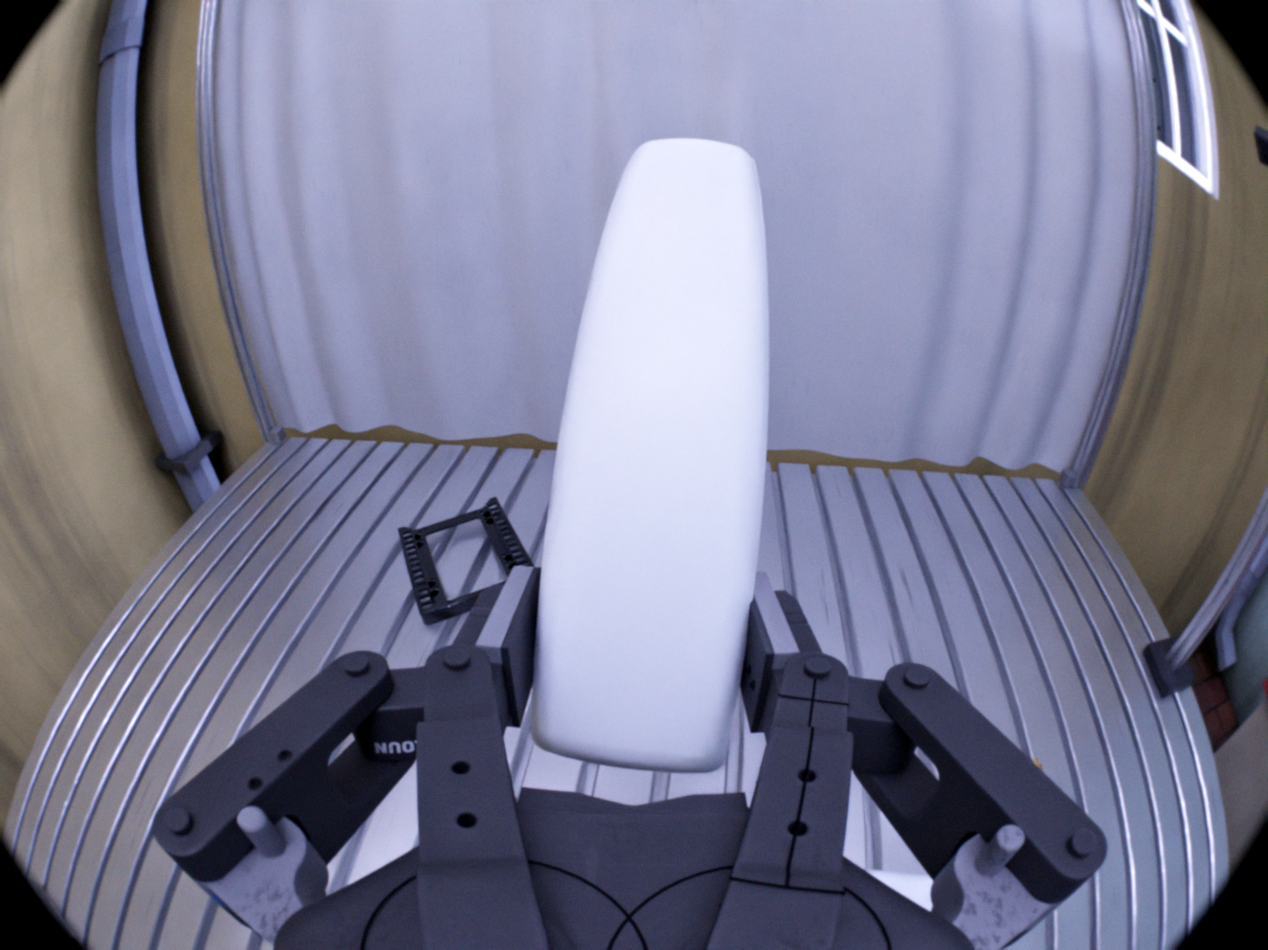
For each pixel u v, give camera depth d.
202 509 0.491
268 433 0.613
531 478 0.533
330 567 0.420
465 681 0.080
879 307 0.452
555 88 0.378
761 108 0.363
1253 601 0.561
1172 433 0.537
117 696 0.251
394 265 0.496
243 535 0.454
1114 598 0.325
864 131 0.365
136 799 0.180
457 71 0.375
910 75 0.316
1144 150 0.240
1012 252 0.383
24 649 0.329
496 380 0.569
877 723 0.075
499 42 0.361
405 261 0.484
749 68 0.340
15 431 0.360
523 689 0.103
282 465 0.579
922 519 0.453
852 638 0.354
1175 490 0.593
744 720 0.300
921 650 0.328
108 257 0.491
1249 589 0.560
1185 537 0.644
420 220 0.457
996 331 0.432
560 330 0.517
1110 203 0.318
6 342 0.309
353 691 0.073
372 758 0.079
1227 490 0.550
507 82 0.382
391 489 0.522
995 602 0.354
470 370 0.556
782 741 0.061
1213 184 0.275
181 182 0.528
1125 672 0.256
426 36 0.345
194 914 0.126
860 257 0.433
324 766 0.061
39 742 0.158
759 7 0.305
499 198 0.459
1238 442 0.485
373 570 0.419
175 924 0.109
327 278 0.515
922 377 0.479
